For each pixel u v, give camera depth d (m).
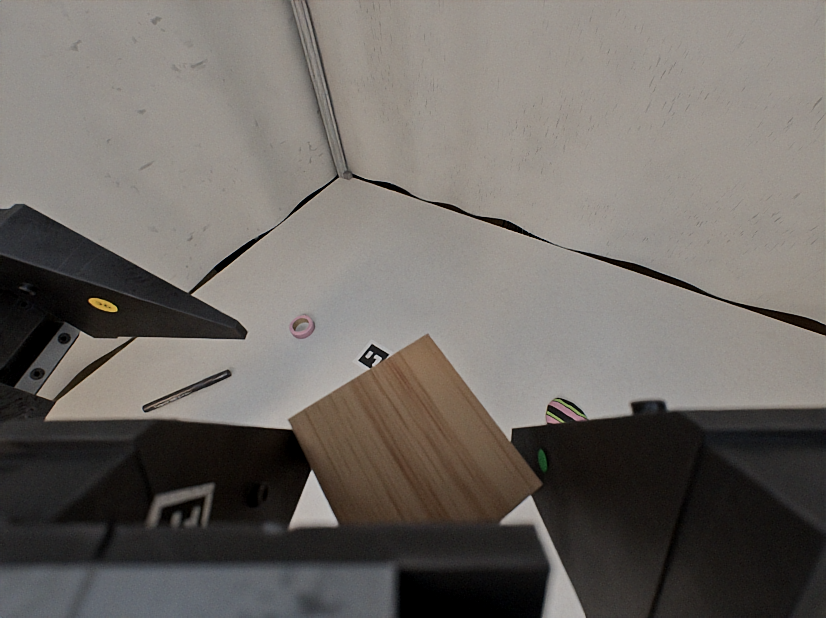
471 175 0.676
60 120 0.438
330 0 0.586
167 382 0.561
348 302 0.630
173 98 0.526
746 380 0.476
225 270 0.714
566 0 0.420
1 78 0.384
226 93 0.579
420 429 0.108
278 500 0.095
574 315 0.567
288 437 0.104
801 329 0.515
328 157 0.846
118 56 0.458
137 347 0.611
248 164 0.666
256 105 0.643
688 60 0.389
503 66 0.506
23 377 0.149
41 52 0.405
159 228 0.594
